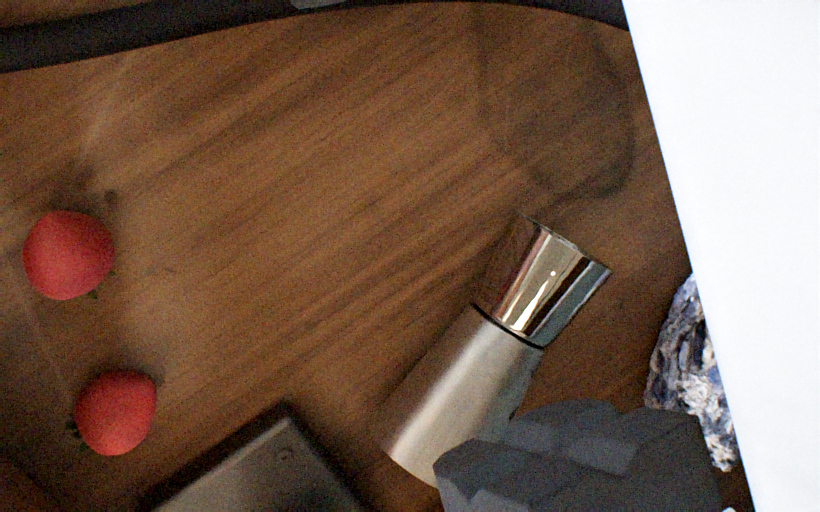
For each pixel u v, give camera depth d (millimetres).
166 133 264
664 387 345
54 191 260
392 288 310
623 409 368
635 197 328
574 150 311
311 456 312
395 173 293
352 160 286
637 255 339
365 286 306
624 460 74
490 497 73
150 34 241
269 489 312
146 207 271
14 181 256
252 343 301
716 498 77
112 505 308
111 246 256
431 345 325
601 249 332
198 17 243
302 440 309
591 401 87
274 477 311
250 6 246
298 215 288
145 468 307
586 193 320
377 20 271
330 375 316
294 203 286
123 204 268
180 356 294
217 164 273
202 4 243
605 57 301
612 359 355
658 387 349
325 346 311
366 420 329
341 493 323
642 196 328
